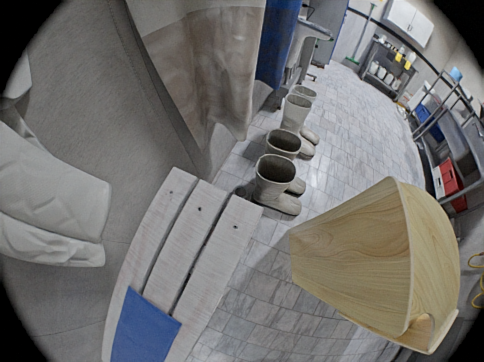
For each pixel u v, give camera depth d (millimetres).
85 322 150
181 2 115
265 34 478
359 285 230
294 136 610
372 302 175
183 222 389
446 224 152
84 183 123
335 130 1134
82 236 118
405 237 140
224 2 150
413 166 1063
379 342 438
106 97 168
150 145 354
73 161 150
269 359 510
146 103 274
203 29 231
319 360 473
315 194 908
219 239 376
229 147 949
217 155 829
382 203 200
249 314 643
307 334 577
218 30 233
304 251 577
